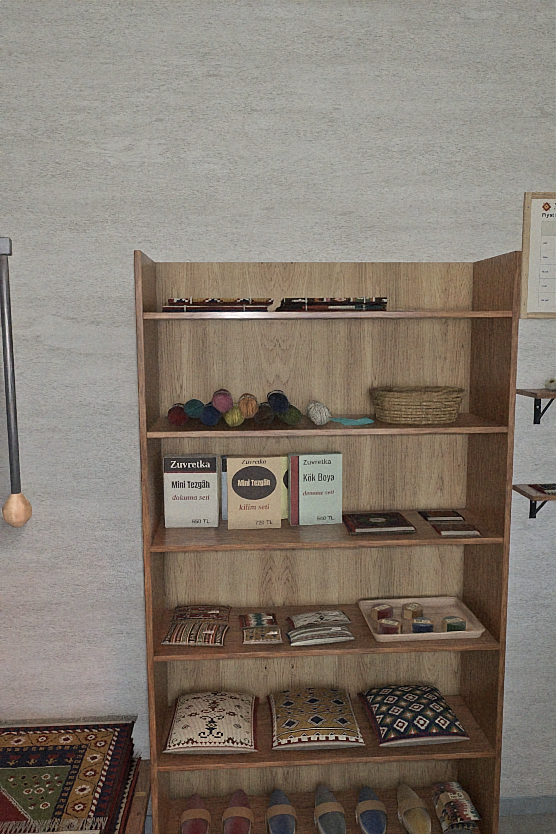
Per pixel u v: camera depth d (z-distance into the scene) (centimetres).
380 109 216.4
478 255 224.4
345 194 219.2
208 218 217.5
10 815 181.0
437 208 221.6
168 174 215.0
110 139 212.5
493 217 223.1
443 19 214.1
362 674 239.5
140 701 237.2
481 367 217.0
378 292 222.5
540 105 219.4
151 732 201.5
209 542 198.0
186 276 218.0
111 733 217.5
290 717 214.0
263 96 213.7
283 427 197.6
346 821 224.1
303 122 215.5
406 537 201.6
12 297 216.9
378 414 207.8
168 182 215.3
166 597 231.4
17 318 217.8
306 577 233.6
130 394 223.2
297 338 222.8
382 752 209.8
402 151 218.6
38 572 229.0
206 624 212.9
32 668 233.2
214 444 225.6
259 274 219.3
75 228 215.3
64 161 212.5
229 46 211.2
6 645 231.6
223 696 224.2
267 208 218.2
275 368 223.6
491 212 222.8
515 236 224.3
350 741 208.3
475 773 227.6
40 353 219.7
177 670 235.0
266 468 209.2
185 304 187.9
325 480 214.2
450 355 226.7
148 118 212.4
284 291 220.5
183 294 218.6
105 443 224.8
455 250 223.7
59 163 212.5
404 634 205.6
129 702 237.0
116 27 208.4
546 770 250.5
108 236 216.3
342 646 204.2
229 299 188.6
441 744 213.7
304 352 223.5
